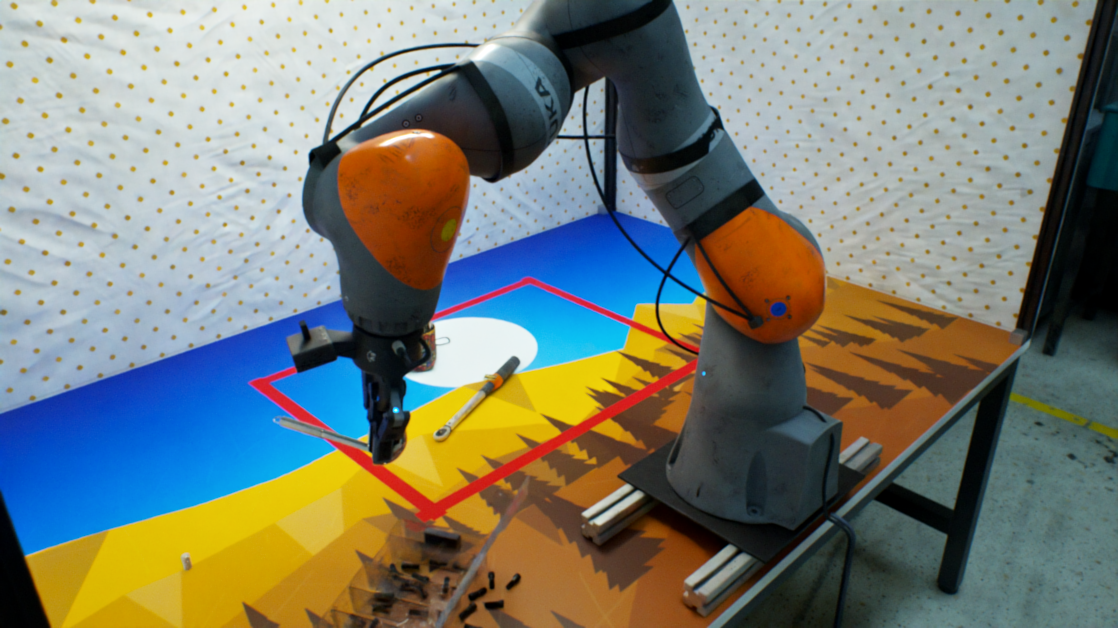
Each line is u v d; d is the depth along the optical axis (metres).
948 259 1.950
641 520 1.318
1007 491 2.550
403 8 1.966
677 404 1.628
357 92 1.949
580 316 1.989
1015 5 1.687
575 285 2.155
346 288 0.829
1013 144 1.771
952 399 1.636
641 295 2.095
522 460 1.465
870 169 2.020
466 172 0.812
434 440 1.524
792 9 2.038
